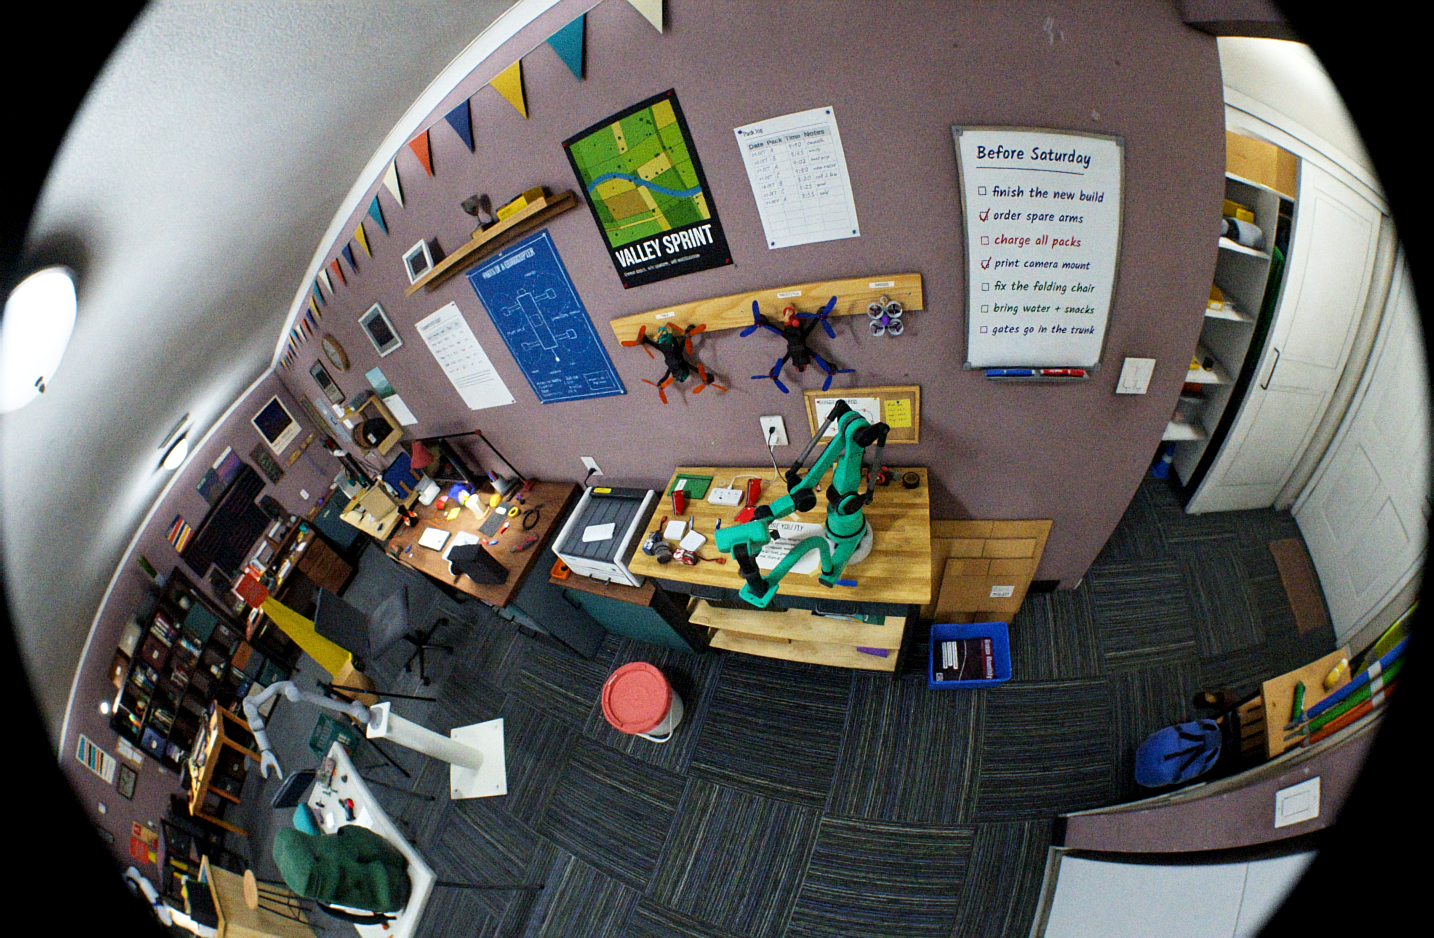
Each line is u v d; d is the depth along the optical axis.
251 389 2.522
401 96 0.603
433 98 0.699
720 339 1.118
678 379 1.183
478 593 1.560
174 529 1.546
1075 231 0.560
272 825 1.056
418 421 2.121
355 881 0.426
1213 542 1.014
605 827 1.280
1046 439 0.954
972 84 0.460
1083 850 0.571
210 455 2.054
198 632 1.499
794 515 1.223
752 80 0.605
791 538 1.165
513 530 1.808
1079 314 0.678
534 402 1.593
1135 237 0.488
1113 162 0.409
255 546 2.543
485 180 0.911
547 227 0.995
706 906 0.941
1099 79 0.305
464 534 1.914
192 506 1.805
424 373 1.723
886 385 1.047
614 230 0.956
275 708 2.117
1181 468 1.338
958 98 0.495
